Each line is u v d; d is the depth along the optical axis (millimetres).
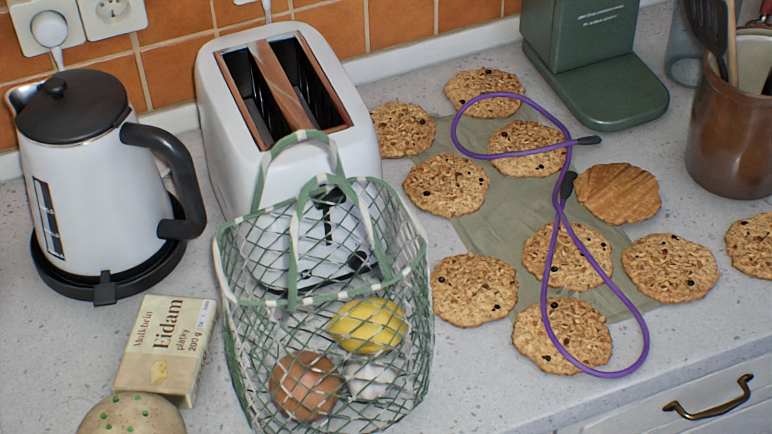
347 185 907
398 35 1513
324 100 1235
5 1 1263
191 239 1326
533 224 1325
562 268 1259
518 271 1274
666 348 1194
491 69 1518
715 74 1249
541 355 1180
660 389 1195
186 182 1176
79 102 1159
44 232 1228
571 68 1488
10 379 1191
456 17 1530
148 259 1262
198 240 1325
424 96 1497
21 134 1147
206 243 1321
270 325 1232
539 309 1220
